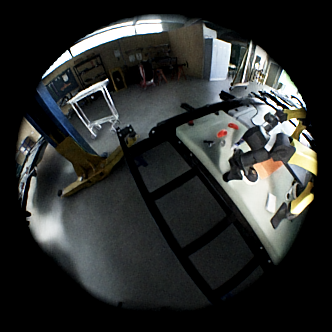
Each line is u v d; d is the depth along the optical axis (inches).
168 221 36.82
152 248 31.61
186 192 42.14
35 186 54.16
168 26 86.03
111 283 22.15
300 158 5.07
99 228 36.35
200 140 26.63
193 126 30.10
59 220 37.50
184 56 119.21
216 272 23.09
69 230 34.83
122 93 121.27
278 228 11.78
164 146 56.36
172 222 36.46
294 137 14.69
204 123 30.60
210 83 114.01
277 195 15.73
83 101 131.66
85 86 104.90
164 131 32.81
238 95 91.10
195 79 126.71
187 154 28.23
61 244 29.58
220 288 10.37
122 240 33.63
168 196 42.13
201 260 27.08
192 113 32.58
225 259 25.37
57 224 36.00
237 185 19.14
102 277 23.35
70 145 31.61
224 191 21.73
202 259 27.24
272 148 8.20
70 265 23.63
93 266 25.96
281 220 12.10
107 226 36.89
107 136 68.60
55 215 39.08
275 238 10.92
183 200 40.55
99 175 47.06
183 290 20.62
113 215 39.51
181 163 49.65
